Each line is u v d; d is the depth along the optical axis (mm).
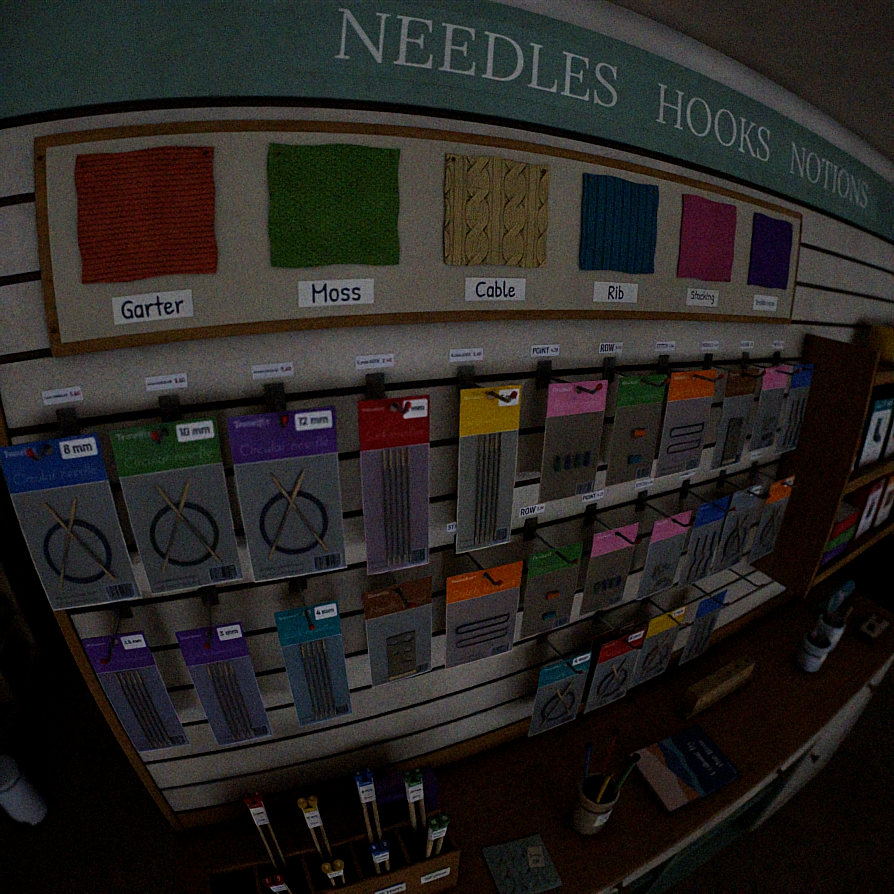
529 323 697
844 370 916
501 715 991
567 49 564
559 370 754
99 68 378
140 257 461
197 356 539
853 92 683
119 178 423
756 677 1163
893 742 1583
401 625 694
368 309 586
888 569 2597
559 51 562
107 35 366
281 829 805
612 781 807
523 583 868
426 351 651
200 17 399
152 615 615
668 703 1118
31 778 1440
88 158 403
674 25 624
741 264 813
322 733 811
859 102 718
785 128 766
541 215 626
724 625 1296
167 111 432
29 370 461
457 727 948
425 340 645
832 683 1092
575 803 811
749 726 1012
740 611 1304
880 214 1001
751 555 1033
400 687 842
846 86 669
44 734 1665
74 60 362
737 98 699
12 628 1982
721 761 915
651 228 702
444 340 655
